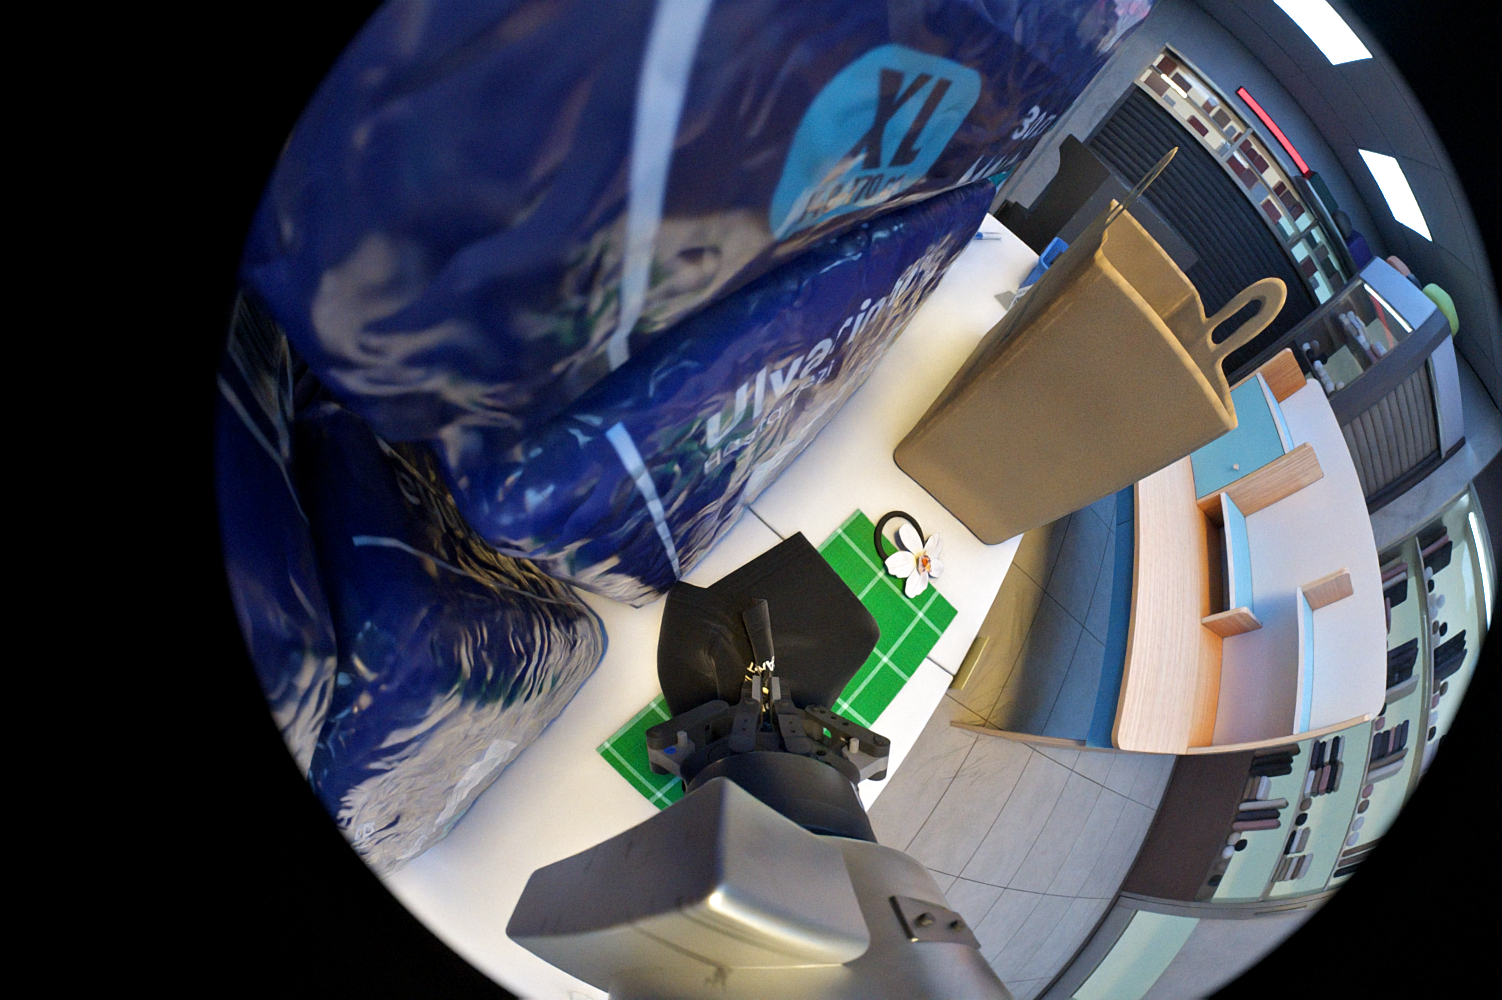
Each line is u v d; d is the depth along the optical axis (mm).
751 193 51
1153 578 786
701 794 56
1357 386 934
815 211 77
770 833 52
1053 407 291
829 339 160
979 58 61
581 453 76
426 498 87
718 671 245
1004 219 1517
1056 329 249
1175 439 237
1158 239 1111
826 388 213
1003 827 989
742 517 354
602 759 209
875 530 394
